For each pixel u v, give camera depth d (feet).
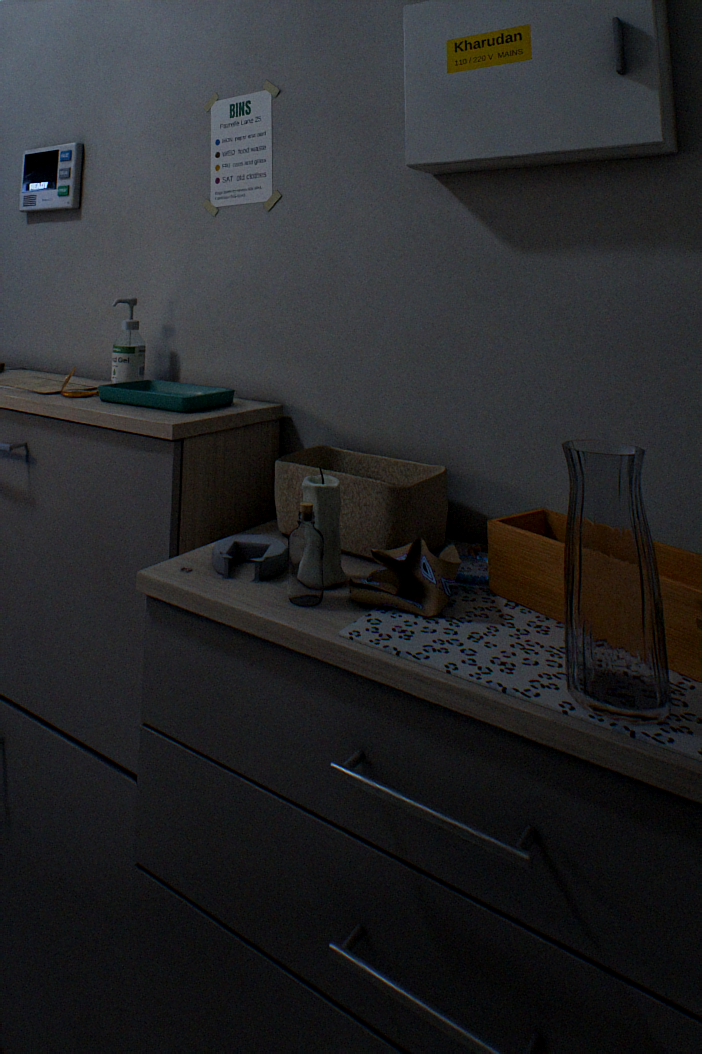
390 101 4.004
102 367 5.069
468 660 2.261
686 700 2.057
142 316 4.909
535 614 2.596
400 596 2.670
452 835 2.114
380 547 3.051
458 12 3.509
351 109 4.150
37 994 3.441
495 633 2.445
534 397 3.317
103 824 3.359
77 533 3.751
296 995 2.320
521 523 2.890
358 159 4.072
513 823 2.023
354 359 3.900
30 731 3.738
